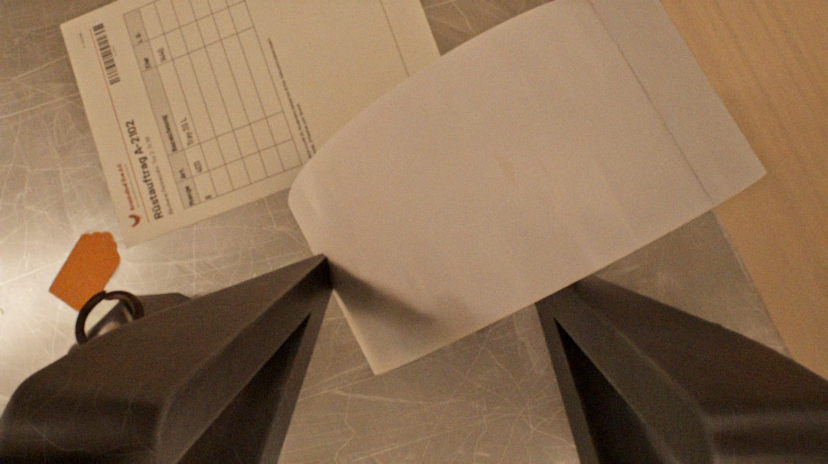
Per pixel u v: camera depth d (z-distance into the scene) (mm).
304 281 124
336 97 353
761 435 69
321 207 133
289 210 351
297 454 338
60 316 362
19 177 373
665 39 125
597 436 109
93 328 289
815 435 69
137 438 71
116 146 367
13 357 364
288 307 115
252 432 111
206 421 84
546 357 327
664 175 111
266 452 110
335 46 356
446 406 331
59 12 380
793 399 72
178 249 357
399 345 127
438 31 350
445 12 350
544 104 111
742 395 73
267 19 362
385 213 120
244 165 356
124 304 291
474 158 112
